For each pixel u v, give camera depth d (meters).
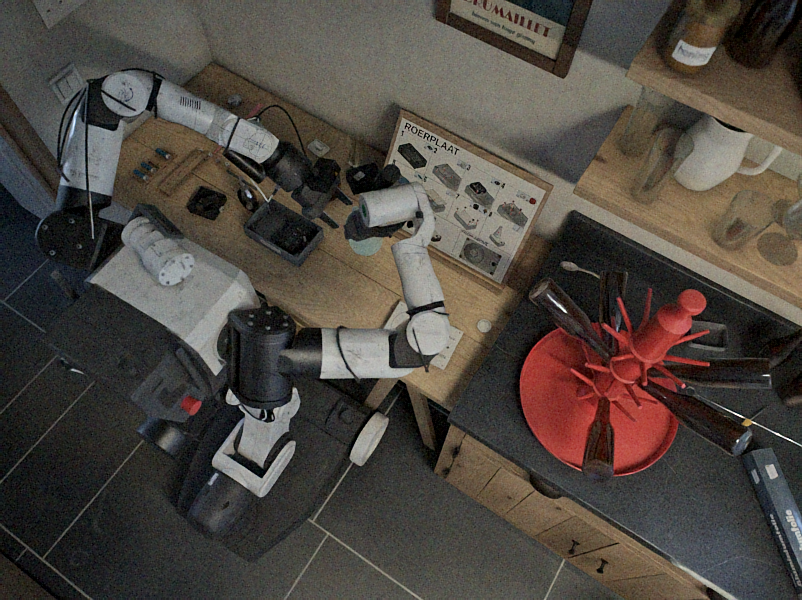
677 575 1.563
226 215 1.824
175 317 1.071
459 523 2.257
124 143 1.931
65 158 1.147
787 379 1.567
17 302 2.601
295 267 1.752
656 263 1.612
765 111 0.907
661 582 1.688
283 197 1.857
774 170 1.240
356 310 1.698
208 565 2.173
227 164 1.896
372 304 1.707
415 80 1.621
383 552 2.207
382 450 2.367
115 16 1.692
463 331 1.678
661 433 1.492
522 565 2.200
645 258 1.621
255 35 1.863
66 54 1.623
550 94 1.408
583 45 1.264
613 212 1.214
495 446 1.473
